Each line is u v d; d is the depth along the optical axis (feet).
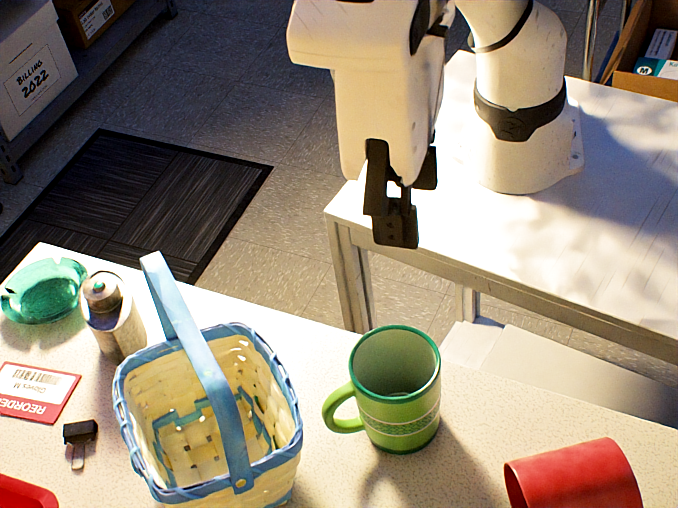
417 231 2.081
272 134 8.976
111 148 9.082
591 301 3.780
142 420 3.097
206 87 9.618
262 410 3.160
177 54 10.082
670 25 8.132
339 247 4.484
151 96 9.620
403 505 2.983
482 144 4.199
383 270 7.607
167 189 8.578
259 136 8.978
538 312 3.974
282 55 9.846
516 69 3.805
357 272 4.567
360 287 4.658
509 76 3.841
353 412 3.240
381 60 1.527
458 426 3.154
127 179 8.740
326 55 1.550
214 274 7.802
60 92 9.267
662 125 4.441
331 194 8.301
